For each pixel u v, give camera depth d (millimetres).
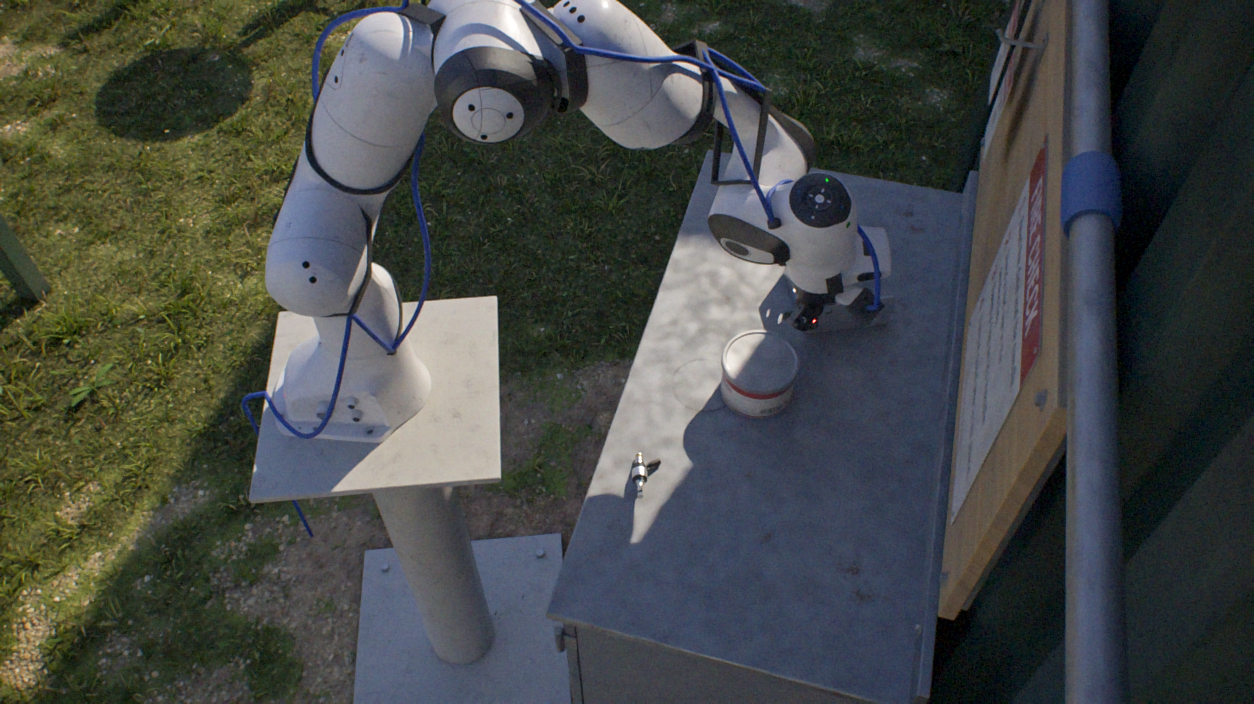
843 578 1244
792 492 1321
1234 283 695
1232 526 575
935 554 1208
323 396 1369
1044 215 955
